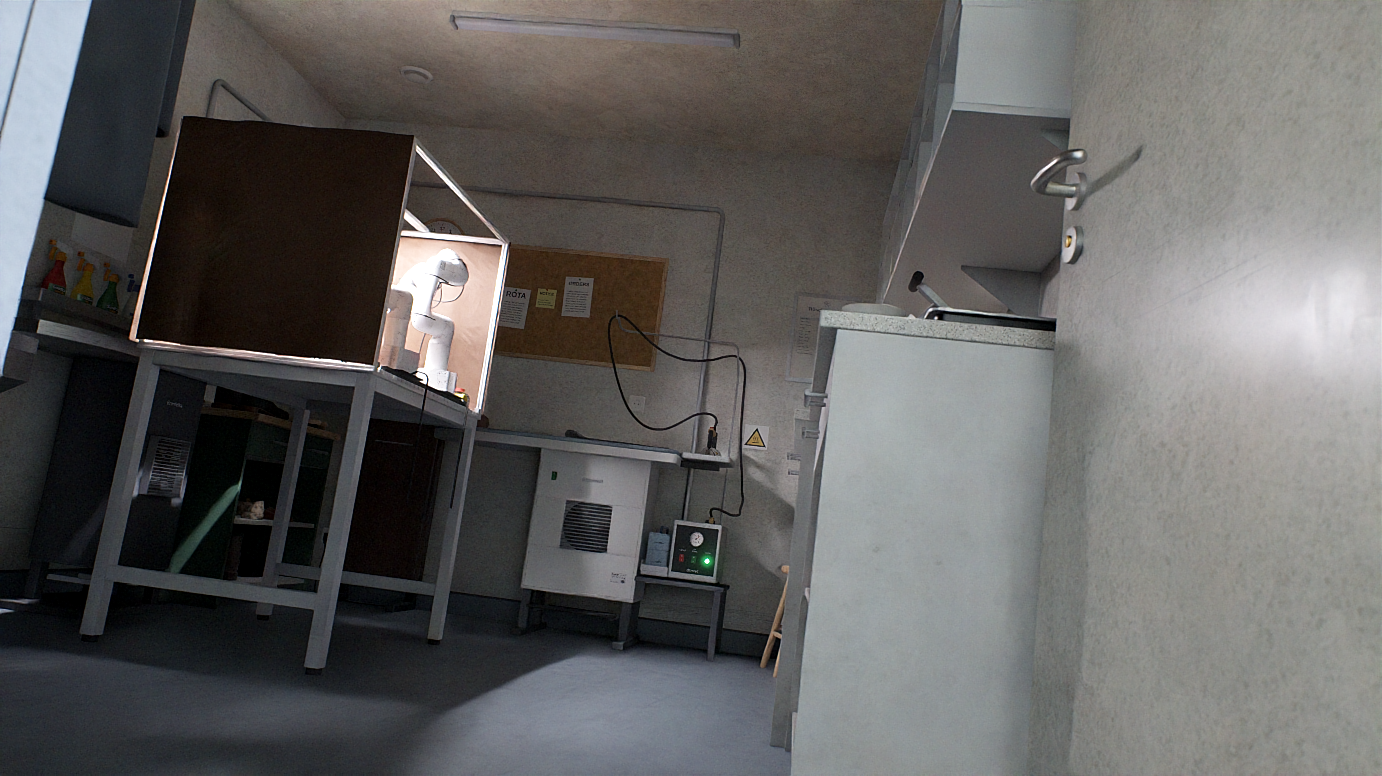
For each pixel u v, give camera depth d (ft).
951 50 6.704
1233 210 3.049
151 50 3.673
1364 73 2.468
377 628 12.951
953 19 7.241
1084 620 3.832
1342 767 2.235
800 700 4.903
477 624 14.911
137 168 3.628
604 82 14.946
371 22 13.991
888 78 13.724
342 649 10.785
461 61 14.849
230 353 9.611
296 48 15.112
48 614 10.556
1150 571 3.316
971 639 4.874
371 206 9.655
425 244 13.220
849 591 4.971
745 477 15.851
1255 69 3.019
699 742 8.202
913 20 12.195
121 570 9.359
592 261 16.673
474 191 17.162
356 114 17.406
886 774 4.805
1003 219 7.763
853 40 12.840
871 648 4.913
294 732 6.801
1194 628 2.977
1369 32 2.468
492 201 17.097
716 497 15.841
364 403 9.411
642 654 13.766
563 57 14.313
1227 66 3.205
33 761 5.410
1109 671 3.545
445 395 11.471
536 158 17.156
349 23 14.103
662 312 16.437
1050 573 4.271
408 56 14.905
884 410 5.110
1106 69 4.337
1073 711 3.831
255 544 15.319
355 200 9.668
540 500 14.702
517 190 16.940
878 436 5.090
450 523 12.298
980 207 7.573
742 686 11.841
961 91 6.055
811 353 16.075
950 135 6.396
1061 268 4.618
